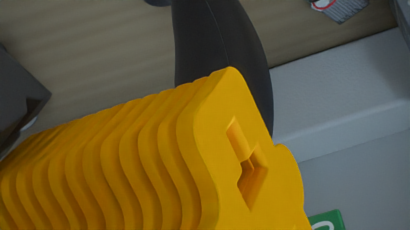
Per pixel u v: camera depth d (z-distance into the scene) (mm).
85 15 415
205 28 340
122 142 76
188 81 327
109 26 427
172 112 77
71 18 415
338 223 214
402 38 463
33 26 416
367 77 456
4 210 85
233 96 82
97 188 78
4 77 87
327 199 463
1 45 409
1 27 412
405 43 460
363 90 452
